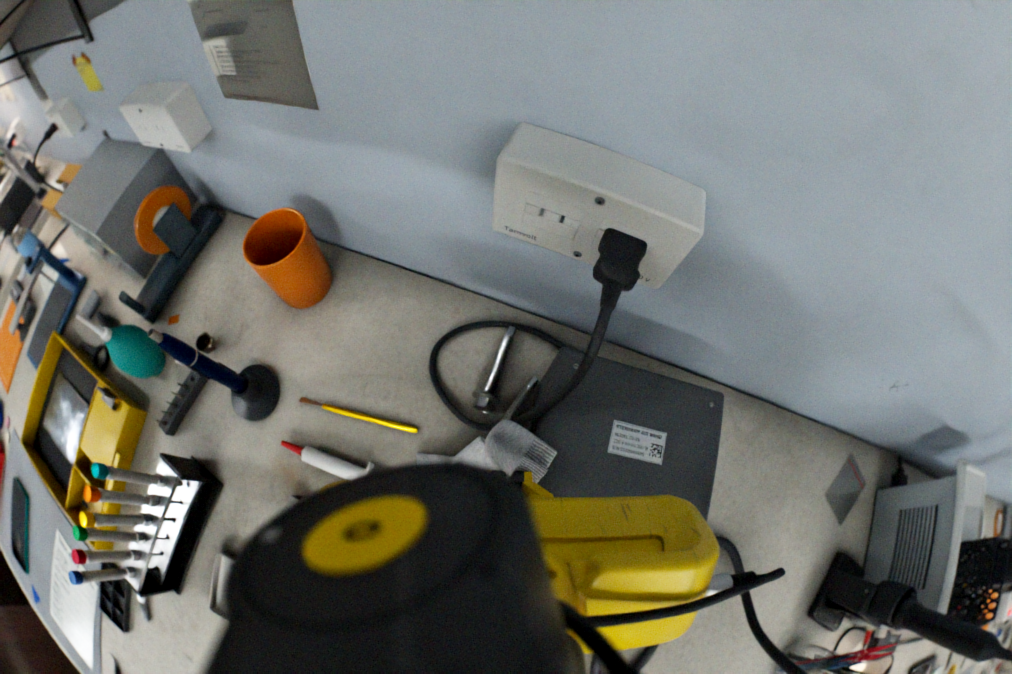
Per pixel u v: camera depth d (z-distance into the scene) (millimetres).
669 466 276
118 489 280
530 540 53
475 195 290
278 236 368
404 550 53
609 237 218
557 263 335
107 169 316
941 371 226
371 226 379
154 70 210
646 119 183
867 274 198
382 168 291
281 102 241
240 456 336
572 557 150
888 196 144
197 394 349
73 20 112
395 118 237
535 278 369
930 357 222
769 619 317
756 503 370
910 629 171
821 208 178
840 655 229
